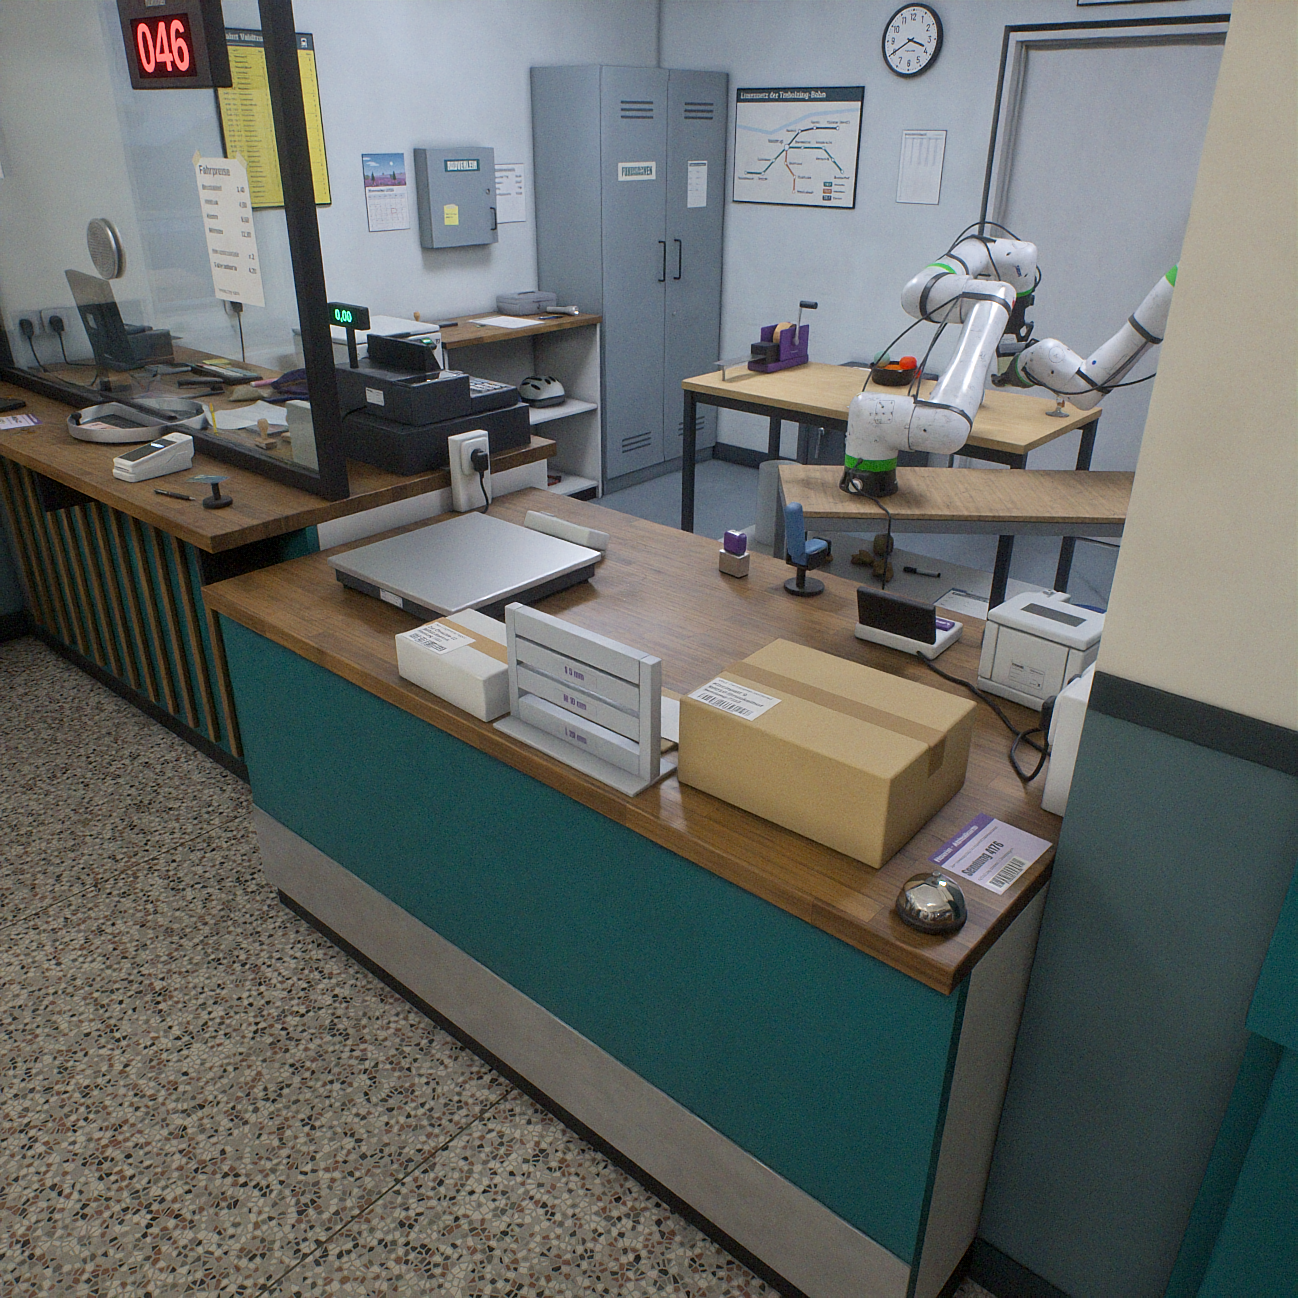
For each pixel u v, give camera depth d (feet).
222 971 7.953
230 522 7.546
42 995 7.726
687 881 5.065
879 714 4.869
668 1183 6.001
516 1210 6.219
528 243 17.235
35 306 12.158
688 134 17.093
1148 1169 4.881
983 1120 5.122
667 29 17.918
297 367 14.495
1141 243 14.530
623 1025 5.821
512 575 6.994
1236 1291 4.308
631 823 5.044
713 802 5.044
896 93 15.748
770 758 4.772
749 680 5.162
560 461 18.352
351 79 14.197
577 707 5.325
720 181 17.991
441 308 16.334
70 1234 6.070
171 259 13.131
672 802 5.042
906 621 6.355
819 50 16.307
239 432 9.728
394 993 7.762
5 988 7.786
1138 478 3.929
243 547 7.873
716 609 7.048
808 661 5.348
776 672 5.239
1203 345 3.647
